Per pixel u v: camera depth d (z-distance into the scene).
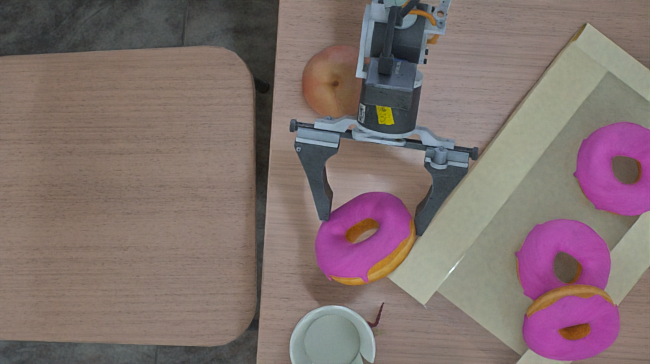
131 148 1.761
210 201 1.757
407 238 1.235
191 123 1.762
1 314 1.748
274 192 1.457
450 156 1.232
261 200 2.207
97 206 1.756
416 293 1.403
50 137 1.761
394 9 1.127
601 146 1.400
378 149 1.460
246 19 2.224
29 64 1.767
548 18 1.468
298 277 1.452
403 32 1.173
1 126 1.762
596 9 1.468
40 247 1.753
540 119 1.433
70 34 2.222
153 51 1.768
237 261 1.752
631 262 1.436
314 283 1.452
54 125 1.762
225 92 1.765
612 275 1.433
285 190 1.457
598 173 1.398
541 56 1.465
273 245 1.454
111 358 2.192
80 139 1.761
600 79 1.438
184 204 1.756
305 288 1.451
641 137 1.404
